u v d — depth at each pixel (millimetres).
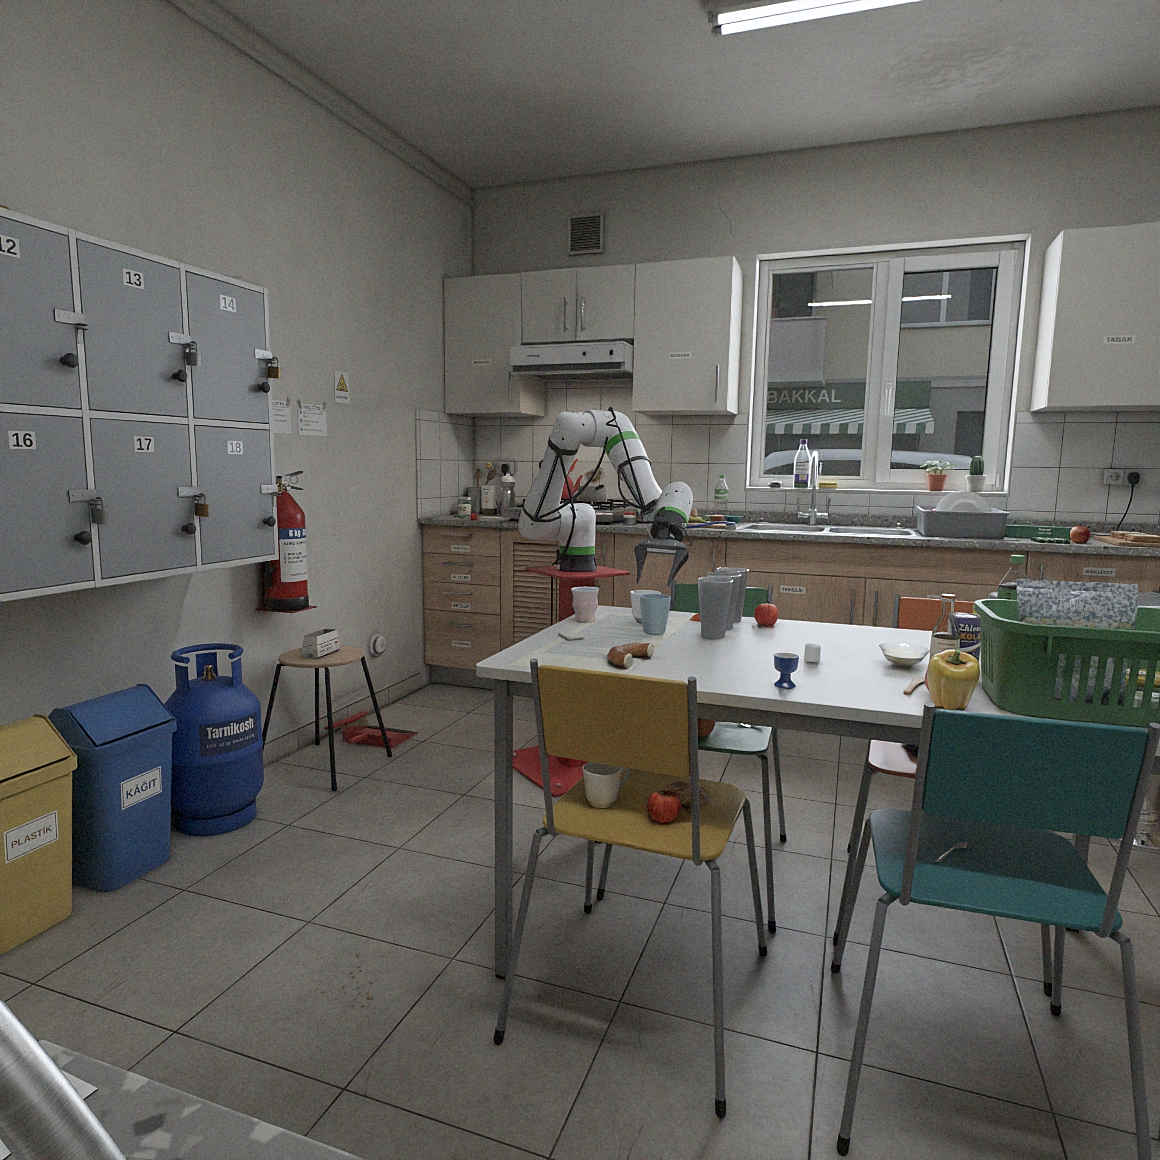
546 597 3844
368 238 3458
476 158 3885
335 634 3000
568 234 4137
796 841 2472
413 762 3082
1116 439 3425
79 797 2087
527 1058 1553
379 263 3546
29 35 2041
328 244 3208
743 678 1593
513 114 3392
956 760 1215
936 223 3563
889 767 1915
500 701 1696
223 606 2792
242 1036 1602
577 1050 1576
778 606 3458
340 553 3407
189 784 2398
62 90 2132
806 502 3908
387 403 3673
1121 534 3121
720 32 2596
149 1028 1621
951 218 3540
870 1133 1388
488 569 3930
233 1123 329
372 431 3575
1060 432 3494
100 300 1909
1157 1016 1697
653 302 3721
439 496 4164
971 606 2185
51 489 1823
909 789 2886
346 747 3234
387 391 3667
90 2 2191
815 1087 1490
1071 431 3479
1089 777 1164
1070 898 1337
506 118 3432
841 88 3121
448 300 4086
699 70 2994
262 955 1865
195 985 1755
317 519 3248
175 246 2507
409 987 1758
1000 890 1360
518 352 3833
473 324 4055
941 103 3237
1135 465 3414
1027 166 3415
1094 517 3492
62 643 2229
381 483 3667
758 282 3967
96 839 2096
